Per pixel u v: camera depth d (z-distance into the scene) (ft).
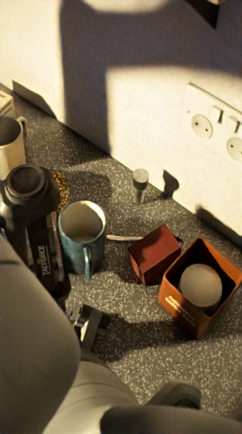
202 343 2.110
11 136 2.637
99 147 2.828
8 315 0.316
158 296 2.209
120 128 2.560
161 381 1.993
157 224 2.505
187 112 2.077
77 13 2.189
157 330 2.142
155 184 2.659
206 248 2.186
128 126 2.498
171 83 2.069
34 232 1.248
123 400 0.603
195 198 2.477
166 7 1.795
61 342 0.343
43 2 2.304
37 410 0.322
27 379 0.302
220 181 2.250
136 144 2.550
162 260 2.158
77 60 2.437
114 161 2.761
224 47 1.726
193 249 2.230
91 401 0.582
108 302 2.217
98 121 2.664
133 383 1.983
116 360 2.045
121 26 2.048
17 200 1.120
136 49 2.082
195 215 2.555
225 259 2.109
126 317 2.175
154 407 0.390
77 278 2.285
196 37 1.794
